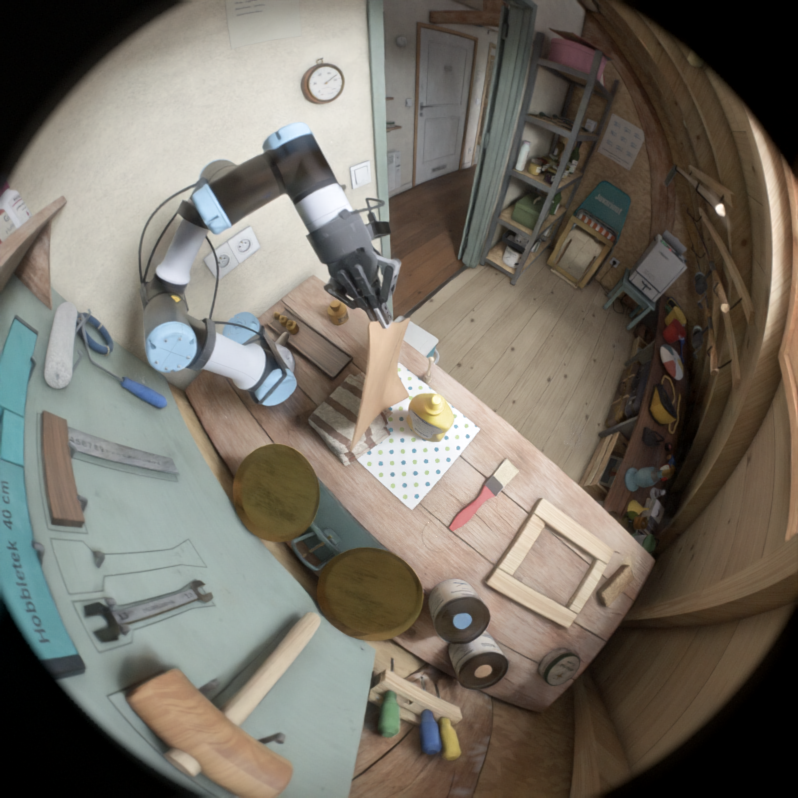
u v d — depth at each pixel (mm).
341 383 665
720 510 386
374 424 601
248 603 240
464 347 1702
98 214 189
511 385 1601
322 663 225
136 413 320
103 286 292
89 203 154
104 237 233
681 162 609
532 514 524
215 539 299
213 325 334
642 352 1466
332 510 503
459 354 1681
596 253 1617
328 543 431
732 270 311
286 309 734
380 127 537
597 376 1633
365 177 669
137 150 170
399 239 2135
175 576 176
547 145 1305
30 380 88
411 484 570
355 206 753
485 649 341
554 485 564
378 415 609
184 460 385
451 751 116
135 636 72
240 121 293
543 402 1558
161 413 412
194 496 336
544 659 377
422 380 668
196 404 640
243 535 376
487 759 117
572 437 1468
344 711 153
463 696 318
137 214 271
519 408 1543
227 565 274
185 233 243
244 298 681
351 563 391
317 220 254
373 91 411
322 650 252
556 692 321
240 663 140
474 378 1618
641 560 459
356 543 478
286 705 121
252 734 62
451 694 312
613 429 1316
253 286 679
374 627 343
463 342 1716
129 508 183
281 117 350
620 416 1336
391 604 364
